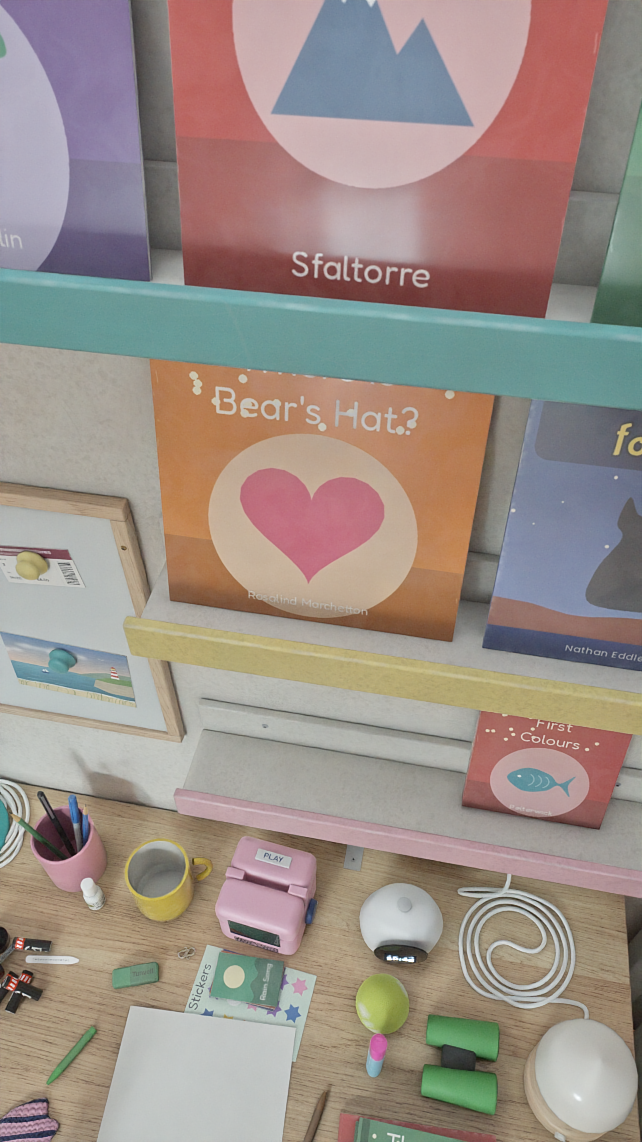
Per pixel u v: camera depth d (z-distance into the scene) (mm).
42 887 1108
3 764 1184
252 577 677
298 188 431
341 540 639
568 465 567
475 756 850
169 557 681
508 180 410
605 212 451
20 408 660
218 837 1155
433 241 434
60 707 999
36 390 642
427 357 421
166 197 493
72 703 985
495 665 660
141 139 446
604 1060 837
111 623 843
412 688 642
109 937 1063
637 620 628
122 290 427
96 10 412
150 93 462
